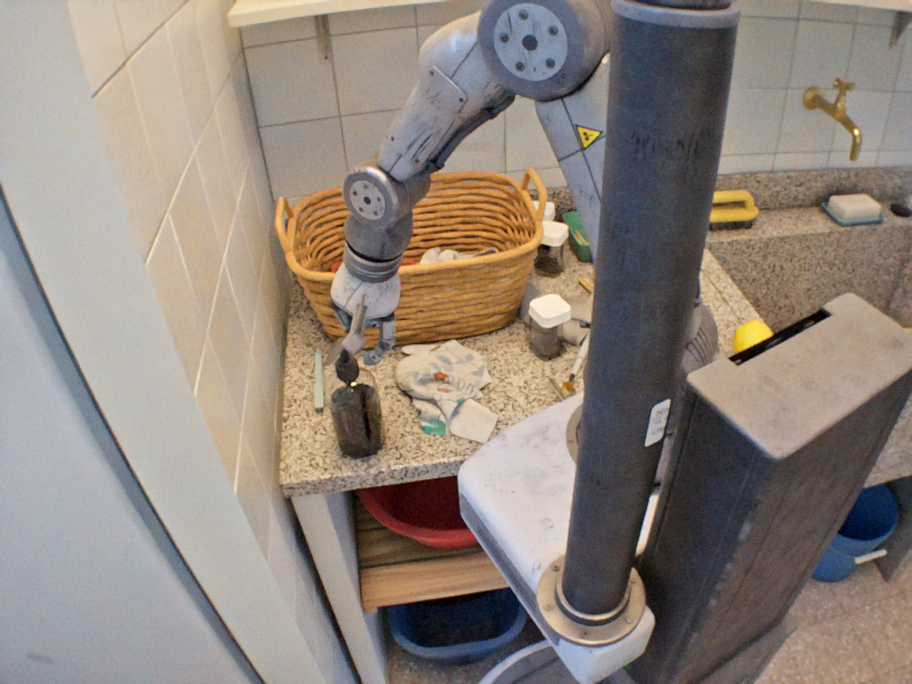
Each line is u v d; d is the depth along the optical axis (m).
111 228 0.511
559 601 0.518
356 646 1.279
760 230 1.340
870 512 1.631
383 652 1.493
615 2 0.246
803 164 1.383
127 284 0.546
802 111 1.299
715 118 0.258
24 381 0.661
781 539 0.466
